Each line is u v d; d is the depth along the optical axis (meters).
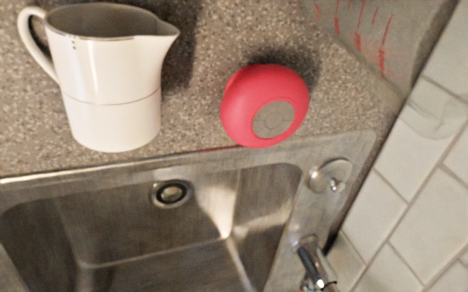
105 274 0.696
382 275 0.484
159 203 0.638
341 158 0.443
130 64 0.198
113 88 0.203
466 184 0.346
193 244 0.768
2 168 0.292
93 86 0.200
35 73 0.249
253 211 0.632
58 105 0.271
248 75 0.271
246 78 0.270
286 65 0.319
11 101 0.257
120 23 0.242
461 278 0.363
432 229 0.391
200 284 0.705
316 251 0.536
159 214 0.661
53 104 0.270
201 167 0.369
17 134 0.276
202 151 0.354
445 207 0.371
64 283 0.575
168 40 0.200
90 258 0.681
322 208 0.513
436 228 0.386
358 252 0.530
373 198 0.480
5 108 0.259
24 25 0.221
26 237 0.422
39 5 0.222
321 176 0.443
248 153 0.376
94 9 0.231
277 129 0.296
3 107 0.258
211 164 0.371
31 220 0.444
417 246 0.416
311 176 0.445
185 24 0.262
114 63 0.193
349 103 0.382
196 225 0.725
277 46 0.302
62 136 0.291
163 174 0.357
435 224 0.386
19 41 0.232
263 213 0.590
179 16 0.256
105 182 0.338
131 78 0.205
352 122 0.406
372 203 0.484
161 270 0.718
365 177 0.499
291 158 0.409
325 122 0.390
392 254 0.458
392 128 0.432
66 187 0.326
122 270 0.707
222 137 0.353
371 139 0.434
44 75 0.252
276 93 0.270
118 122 0.220
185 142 0.341
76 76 0.197
